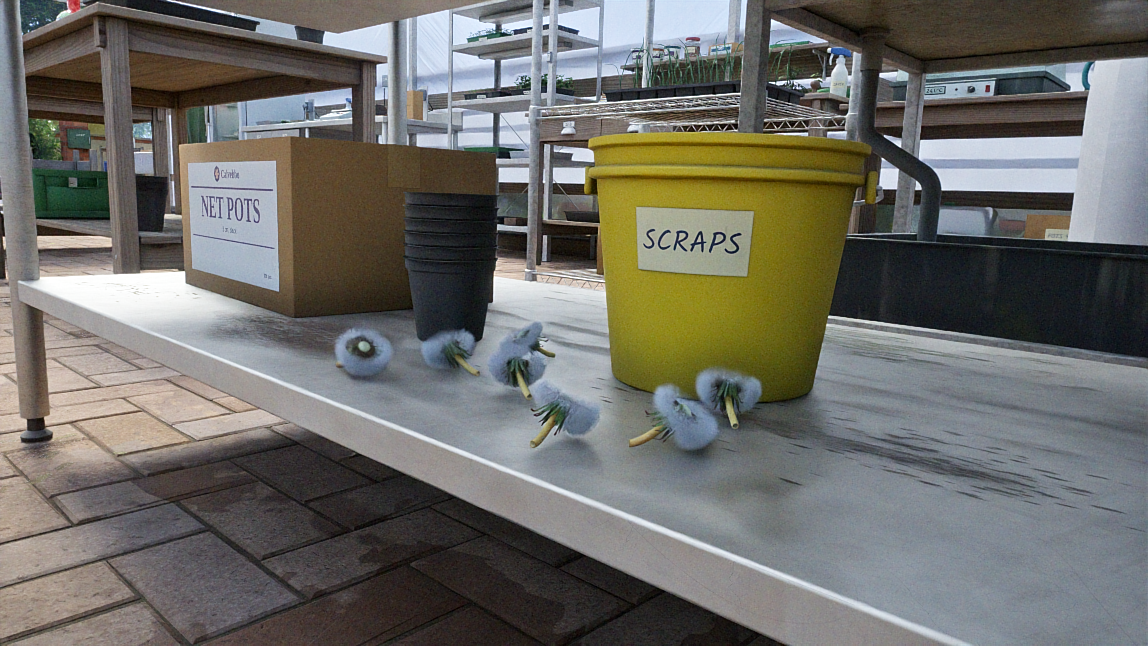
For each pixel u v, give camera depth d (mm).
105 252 4292
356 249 909
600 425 501
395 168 929
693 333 555
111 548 825
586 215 4266
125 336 813
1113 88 1878
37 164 11867
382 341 616
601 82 4914
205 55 2053
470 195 720
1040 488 415
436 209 717
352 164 891
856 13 1286
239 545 849
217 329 786
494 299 1093
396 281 952
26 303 1085
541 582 784
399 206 940
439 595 753
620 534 363
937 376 689
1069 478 432
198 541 849
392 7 1190
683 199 533
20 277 1108
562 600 750
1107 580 312
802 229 538
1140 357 907
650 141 531
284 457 1125
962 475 428
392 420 495
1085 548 342
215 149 1004
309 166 857
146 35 1945
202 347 696
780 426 514
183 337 739
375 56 2372
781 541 337
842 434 501
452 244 723
